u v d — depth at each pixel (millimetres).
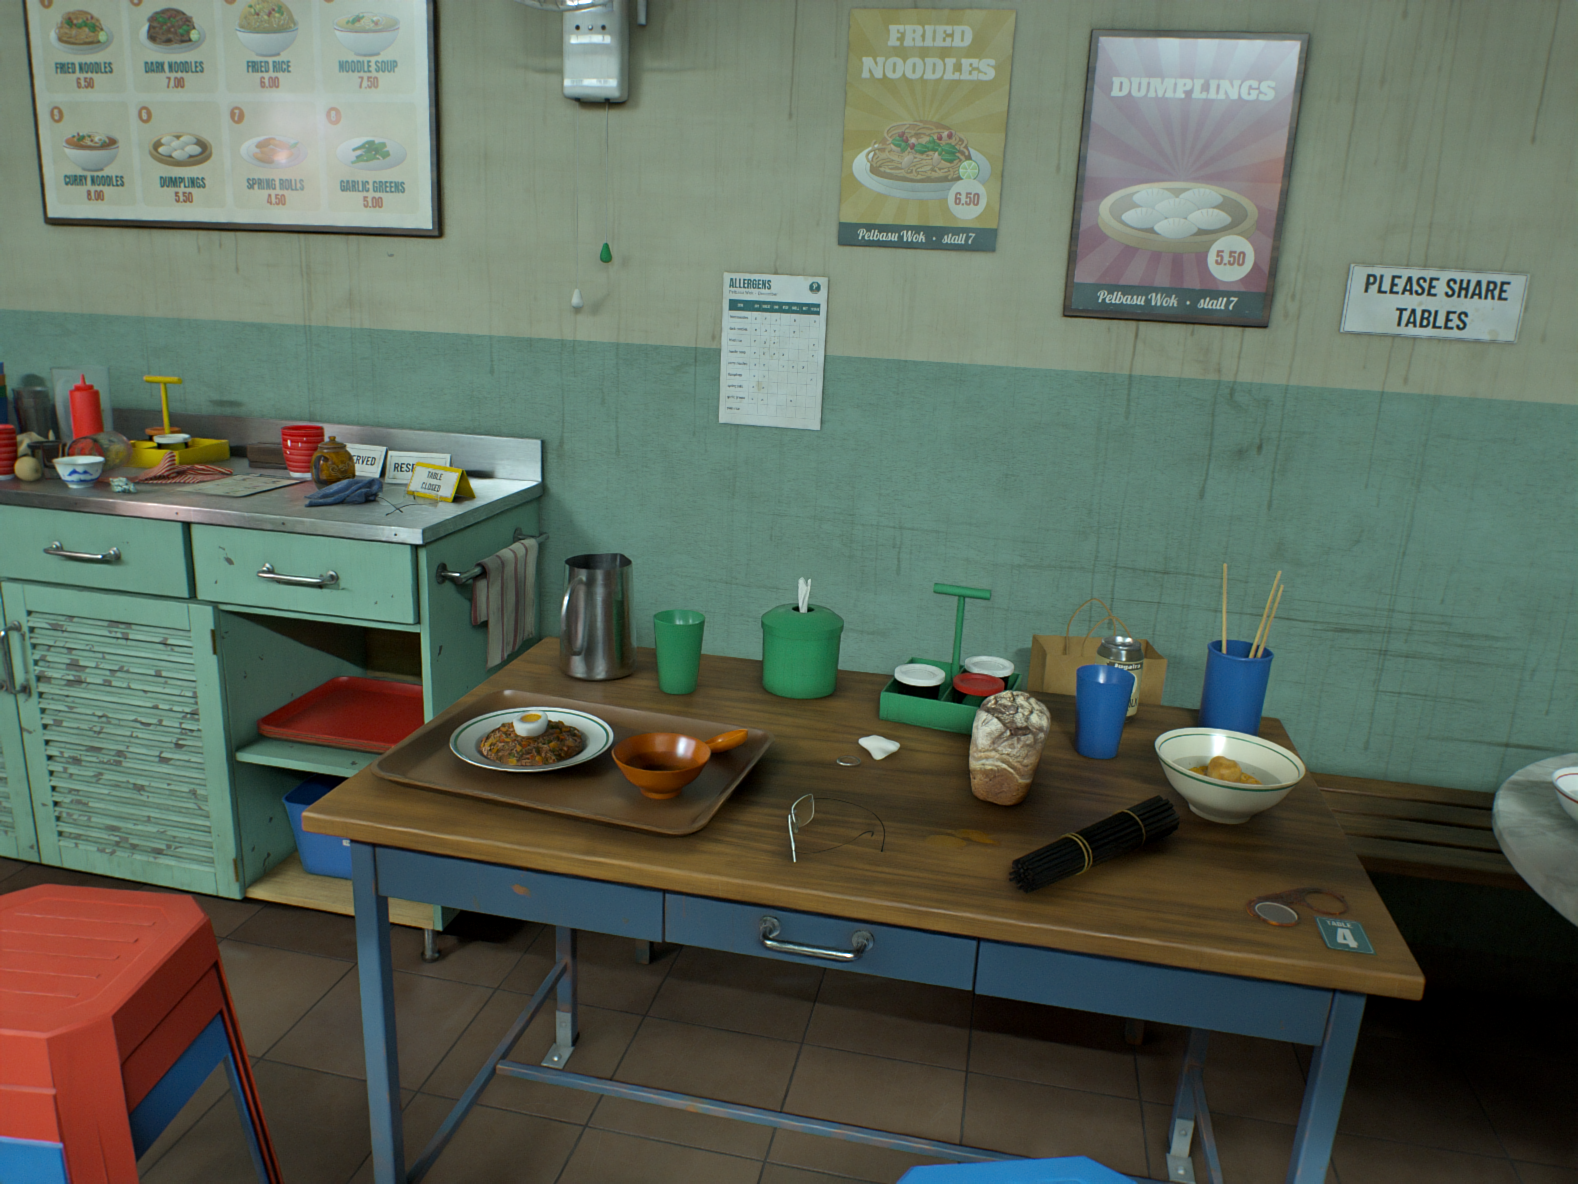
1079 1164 1194
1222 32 1943
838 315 2212
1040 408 2178
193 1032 1301
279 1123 1796
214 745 2162
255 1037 1994
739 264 2226
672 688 1647
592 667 1678
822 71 2105
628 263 2271
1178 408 2126
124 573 2106
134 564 2096
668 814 1278
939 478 2251
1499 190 1926
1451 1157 1837
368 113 2284
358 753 2205
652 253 2256
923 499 2269
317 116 2307
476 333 2374
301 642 2363
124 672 2181
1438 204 1951
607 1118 1849
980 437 2215
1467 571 2091
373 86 2268
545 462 2415
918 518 2280
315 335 2451
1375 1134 1885
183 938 1285
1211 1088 1984
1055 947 1101
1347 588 2144
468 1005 2116
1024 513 2234
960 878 1175
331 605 2029
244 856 2242
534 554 2278
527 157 2259
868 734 1540
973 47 2038
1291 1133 1881
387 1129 1384
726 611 2415
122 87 2379
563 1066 1962
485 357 2383
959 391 2201
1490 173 1922
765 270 2219
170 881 2271
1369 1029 2164
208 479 2254
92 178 2447
